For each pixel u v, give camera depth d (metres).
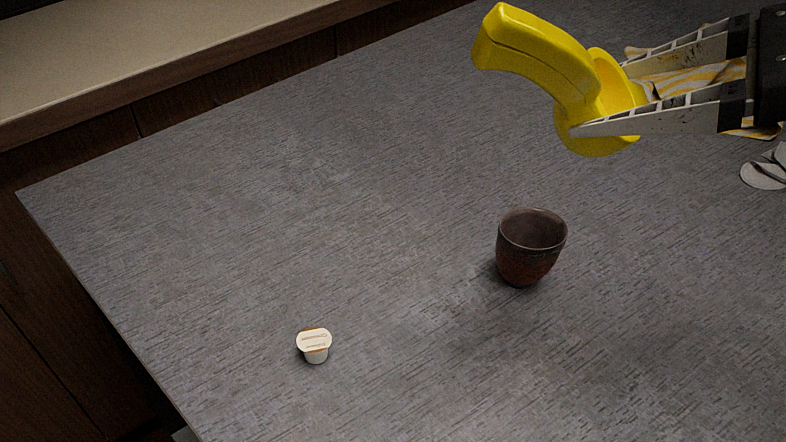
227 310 0.622
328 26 0.999
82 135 0.896
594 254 0.645
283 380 0.563
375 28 1.098
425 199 0.719
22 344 1.080
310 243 0.680
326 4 0.972
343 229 0.693
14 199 0.897
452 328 0.591
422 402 0.539
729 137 0.766
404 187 0.736
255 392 0.556
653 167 0.735
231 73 0.980
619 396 0.532
